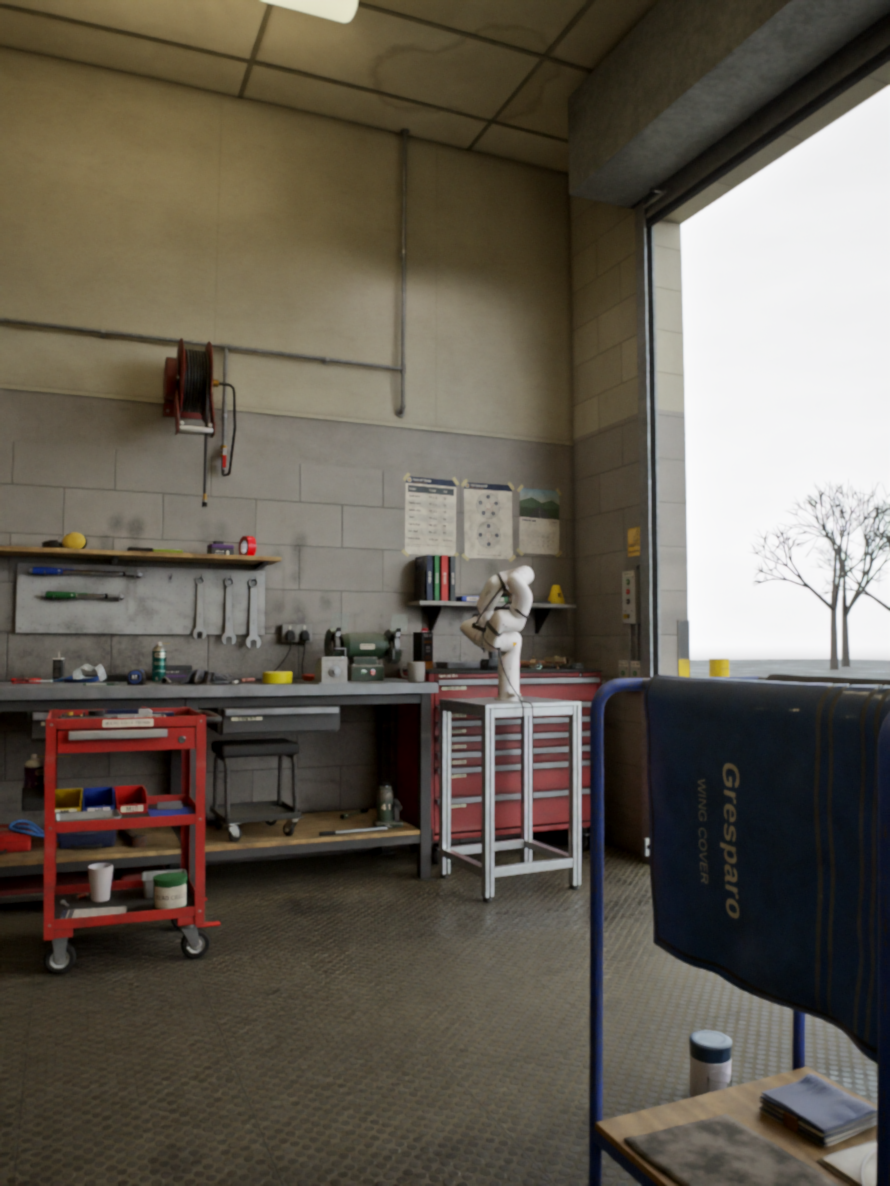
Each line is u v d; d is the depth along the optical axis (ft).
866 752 3.727
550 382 16.751
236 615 14.171
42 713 11.070
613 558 15.532
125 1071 7.053
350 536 15.048
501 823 14.223
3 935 10.338
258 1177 5.635
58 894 10.303
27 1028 7.810
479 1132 6.208
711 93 11.569
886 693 3.712
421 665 13.335
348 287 15.253
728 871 4.496
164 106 14.147
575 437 16.797
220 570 14.104
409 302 15.690
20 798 12.863
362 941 10.343
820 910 3.947
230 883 12.829
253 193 14.668
